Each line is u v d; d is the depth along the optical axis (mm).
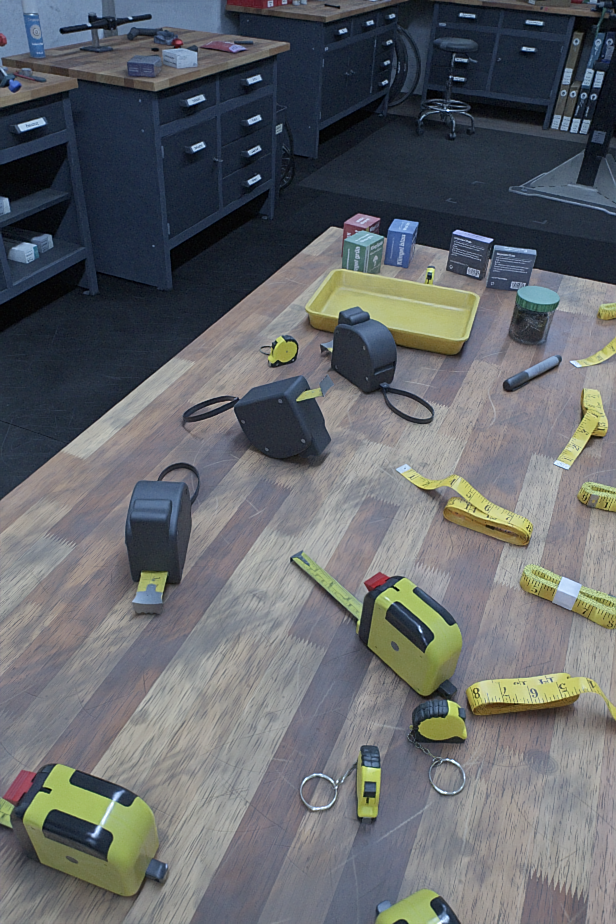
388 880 507
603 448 936
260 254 3502
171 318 2927
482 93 5868
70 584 706
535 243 3803
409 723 605
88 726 588
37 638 653
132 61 2613
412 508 822
